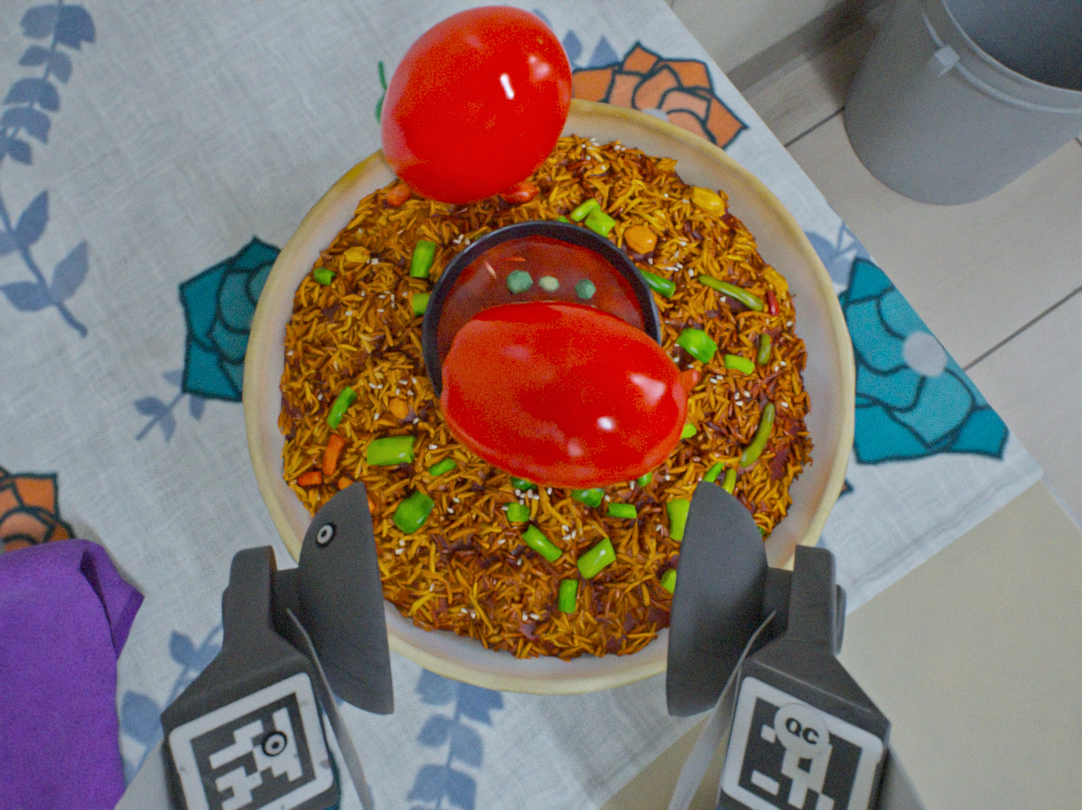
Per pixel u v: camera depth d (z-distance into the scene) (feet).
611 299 0.874
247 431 0.902
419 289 0.918
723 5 2.994
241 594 0.406
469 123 0.780
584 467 0.717
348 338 0.919
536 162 0.845
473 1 1.228
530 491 0.859
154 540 1.065
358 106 1.194
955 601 1.045
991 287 3.704
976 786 0.999
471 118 0.777
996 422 1.086
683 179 1.014
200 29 1.223
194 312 1.131
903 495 1.070
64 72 1.210
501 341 0.714
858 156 3.829
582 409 0.690
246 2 1.231
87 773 0.973
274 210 1.161
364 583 0.408
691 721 1.015
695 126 1.175
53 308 1.134
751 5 3.132
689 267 0.924
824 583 0.406
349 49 1.213
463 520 0.856
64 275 1.144
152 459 1.087
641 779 1.004
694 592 0.402
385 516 0.874
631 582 0.879
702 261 0.934
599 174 0.984
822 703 0.335
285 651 0.363
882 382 1.097
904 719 1.016
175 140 1.185
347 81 1.202
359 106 1.194
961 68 2.939
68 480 1.082
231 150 1.181
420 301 0.894
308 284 0.958
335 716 0.369
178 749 0.334
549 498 0.856
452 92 0.770
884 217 3.779
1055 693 1.021
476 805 0.997
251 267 1.144
